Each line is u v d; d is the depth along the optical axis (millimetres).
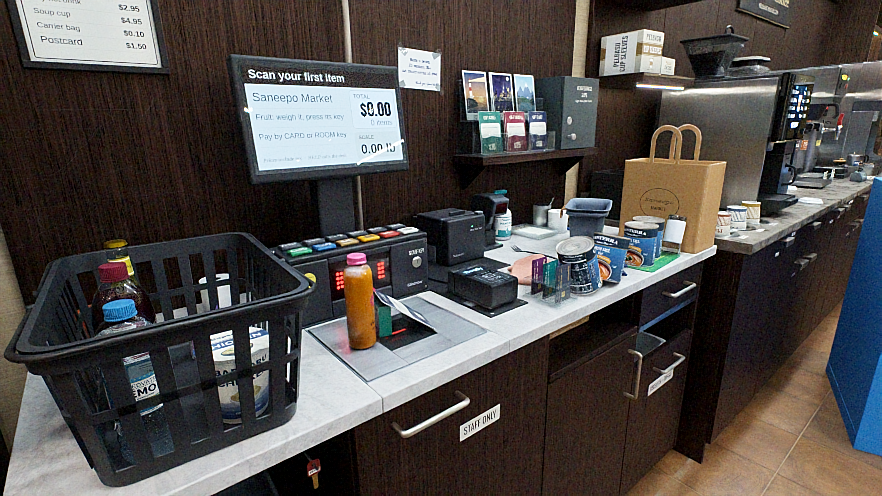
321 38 1088
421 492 815
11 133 782
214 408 536
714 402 1628
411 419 760
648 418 1442
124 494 499
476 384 851
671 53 2148
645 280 1154
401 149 1076
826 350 2527
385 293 1011
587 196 1905
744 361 1735
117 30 840
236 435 569
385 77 1035
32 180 811
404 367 752
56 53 794
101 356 442
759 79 1732
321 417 625
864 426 1742
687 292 1432
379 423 716
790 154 2130
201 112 959
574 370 1076
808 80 1814
